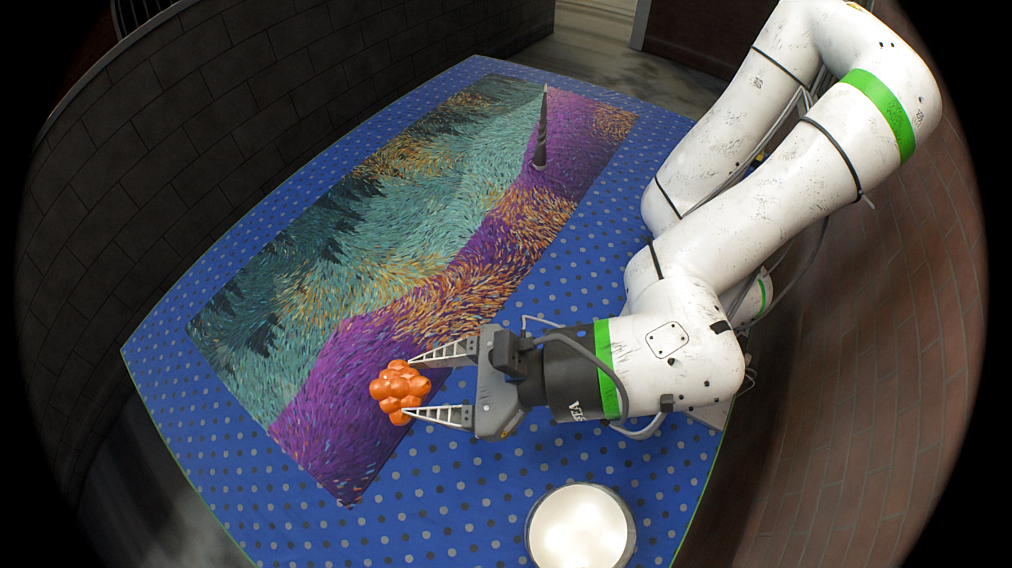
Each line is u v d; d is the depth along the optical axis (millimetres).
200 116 1263
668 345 303
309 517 507
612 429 597
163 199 1270
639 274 409
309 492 532
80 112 689
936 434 255
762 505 685
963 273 282
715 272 365
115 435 1225
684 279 359
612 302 741
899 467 320
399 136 1087
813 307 907
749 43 2751
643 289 385
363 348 688
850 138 250
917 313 422
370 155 1035
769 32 353
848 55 256
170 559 938
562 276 779
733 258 352
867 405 493
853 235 783
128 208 1114
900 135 213
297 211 912
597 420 607
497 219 863
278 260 816
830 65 301
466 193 915
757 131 436
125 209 1101
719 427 572
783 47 343
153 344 680
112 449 1177
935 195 403
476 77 1319
